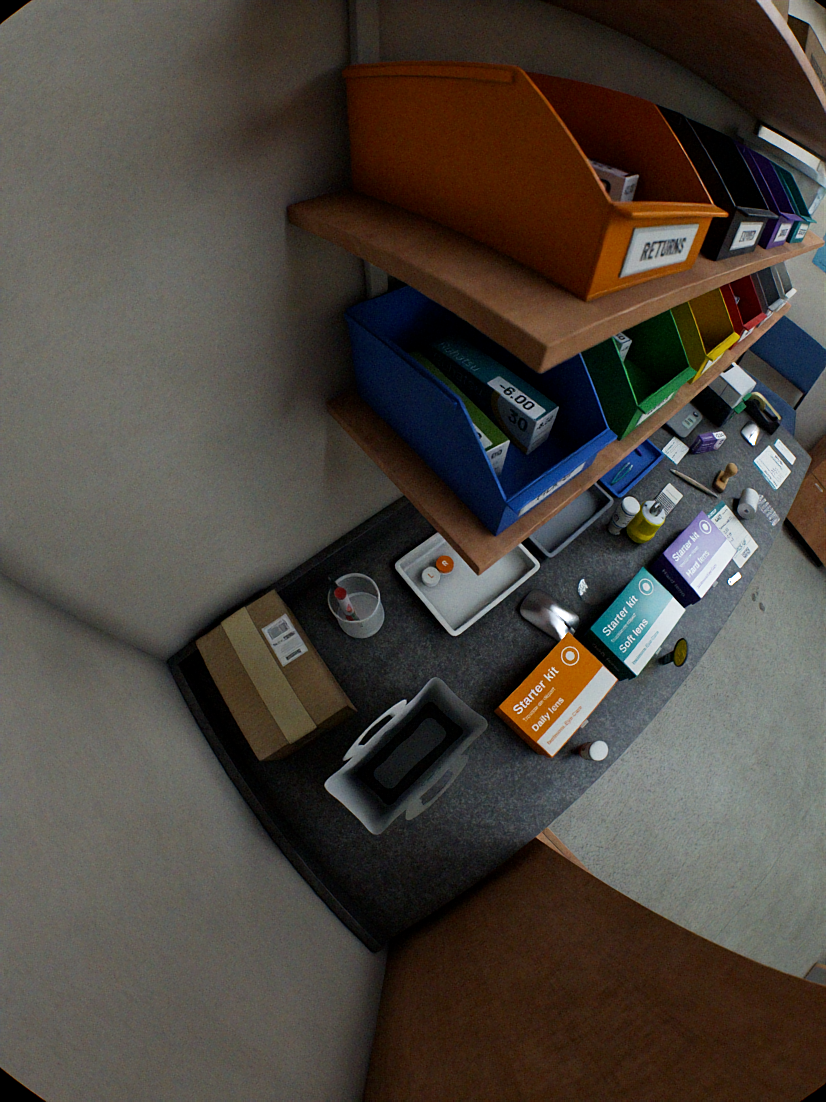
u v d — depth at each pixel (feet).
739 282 1.896
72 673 1.157
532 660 2.388
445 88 0.475
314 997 0.852
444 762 1.727
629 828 4.262
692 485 2.955
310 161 0.798
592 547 2.706
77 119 0.315
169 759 1.461
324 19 0.406
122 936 0.512
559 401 1.435
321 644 2.417
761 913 3.255
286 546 2.195
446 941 1.422
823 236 3.333
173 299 0.892
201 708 2.042
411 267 0.697
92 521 1.201
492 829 1.964
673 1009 0.380
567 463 1.245
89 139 0.382
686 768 4.563
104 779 0.957
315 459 1.844
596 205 0.487
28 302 0.579
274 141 0.689
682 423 3.168
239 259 0.932
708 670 5.159
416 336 1.562
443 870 1.858
